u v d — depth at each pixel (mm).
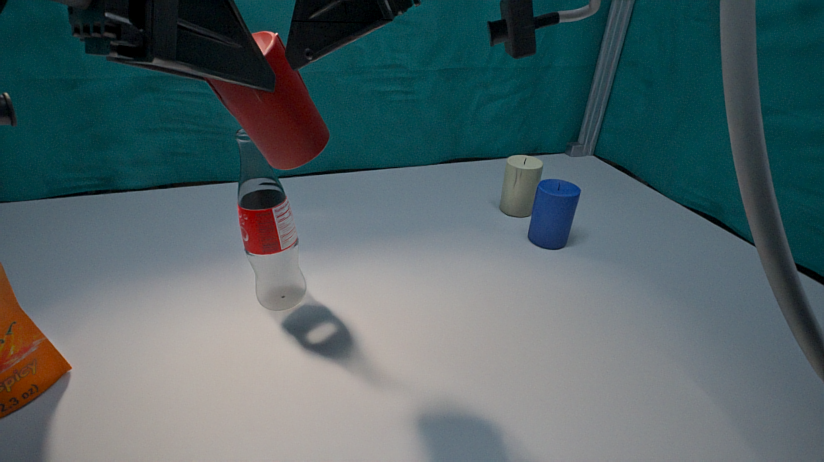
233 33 257
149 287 518
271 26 684
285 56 276
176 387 394
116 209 685
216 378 404
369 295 516
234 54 261
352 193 759
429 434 360
